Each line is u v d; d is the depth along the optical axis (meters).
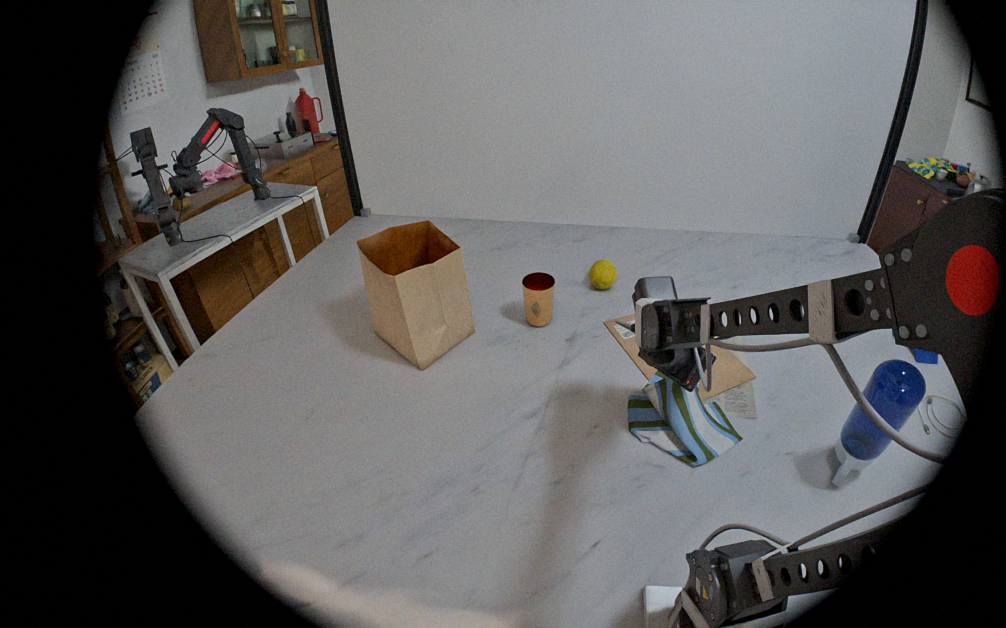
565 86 1.231
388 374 0.803
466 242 1.315
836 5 1.032
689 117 1.230
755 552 0.319
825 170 1.249
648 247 1.291
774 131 1.217
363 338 0.897
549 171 1.361
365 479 0.598
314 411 0.710
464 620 0.429
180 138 1.839
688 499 0.576
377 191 1.469
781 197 1.309
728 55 1.136
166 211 1.289
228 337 0.876
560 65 1.205
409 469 0.619
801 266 1.185
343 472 0.605
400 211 1.497
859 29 1.050
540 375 0.808
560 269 1.169
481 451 0.654
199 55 1.885
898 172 2.518
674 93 1.204
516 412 0.727
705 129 1.241
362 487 0.585
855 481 0.574
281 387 0.756
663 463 0.633
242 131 1.557
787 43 1.099
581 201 1.397
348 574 0.466
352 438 0.664
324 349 0.860
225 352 0.831
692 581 0.363
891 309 0.171
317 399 0.736
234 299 1.837
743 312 0.332
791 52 1.108
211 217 1.539
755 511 0.551
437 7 1.165
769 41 1.104
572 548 0.516
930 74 2.299
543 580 0.478
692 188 1.332
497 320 0.962
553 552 0.511
